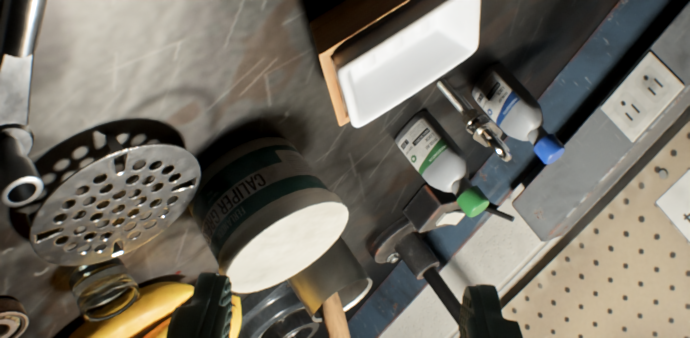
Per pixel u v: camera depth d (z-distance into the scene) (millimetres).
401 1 504
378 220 880
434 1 508
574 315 872
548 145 702
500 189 922
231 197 570
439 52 578
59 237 511
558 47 799
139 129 507
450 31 575
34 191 405
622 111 778
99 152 501
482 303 259
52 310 620
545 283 896
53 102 441
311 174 598
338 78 510
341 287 705
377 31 506
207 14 461
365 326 1098
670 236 785
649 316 808
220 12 466
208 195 581
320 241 620
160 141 531
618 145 788
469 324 250
